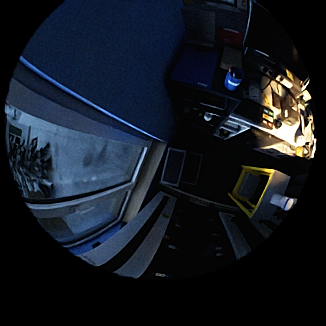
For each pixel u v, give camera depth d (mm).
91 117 433
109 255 191
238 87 460
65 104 298
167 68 599
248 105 571
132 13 221
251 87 609
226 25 1898
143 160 1106
